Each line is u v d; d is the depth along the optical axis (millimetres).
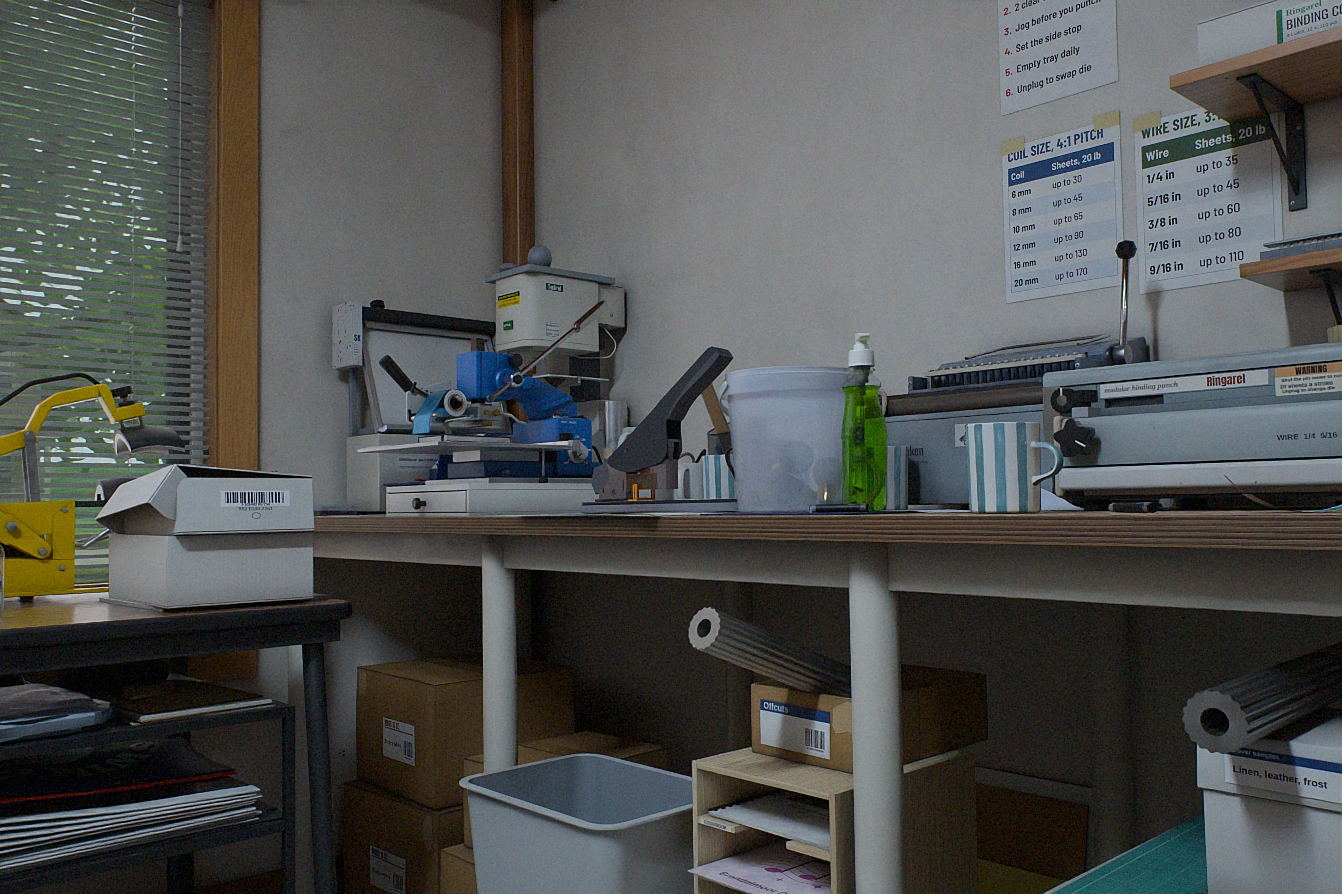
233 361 2498
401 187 2831
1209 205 1696
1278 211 1623
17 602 1920
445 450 2072
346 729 2666
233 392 2495
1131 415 1299
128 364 2369
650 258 2662
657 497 2224
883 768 1280
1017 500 1187
